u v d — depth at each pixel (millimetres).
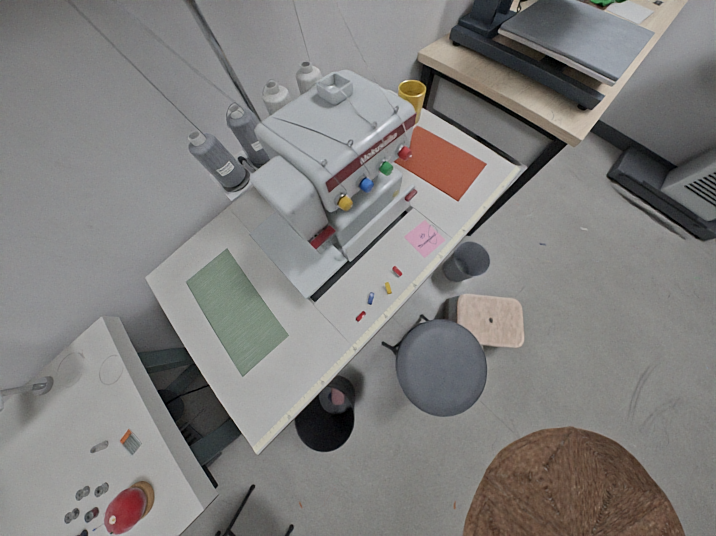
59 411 400
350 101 292
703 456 887
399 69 690
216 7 298
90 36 233
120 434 385
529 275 1217
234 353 429
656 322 1098
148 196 413
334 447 761
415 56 697
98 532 333
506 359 1082
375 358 1112
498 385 1044
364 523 883
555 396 1013
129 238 437
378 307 450
